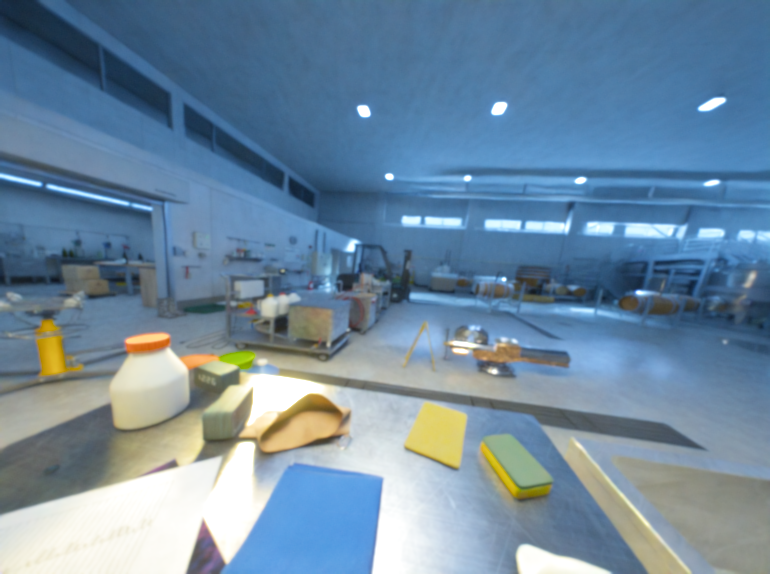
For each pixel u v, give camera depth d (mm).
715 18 3979
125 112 5529
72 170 2169
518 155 8943
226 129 8124
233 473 334
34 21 4938
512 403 1706
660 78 5199
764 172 8865
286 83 6156
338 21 4483
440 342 3034
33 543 238
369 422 464
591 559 262
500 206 13806
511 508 313
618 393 1980
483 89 5874
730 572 470
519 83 5612
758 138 6959
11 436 1099
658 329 5113
